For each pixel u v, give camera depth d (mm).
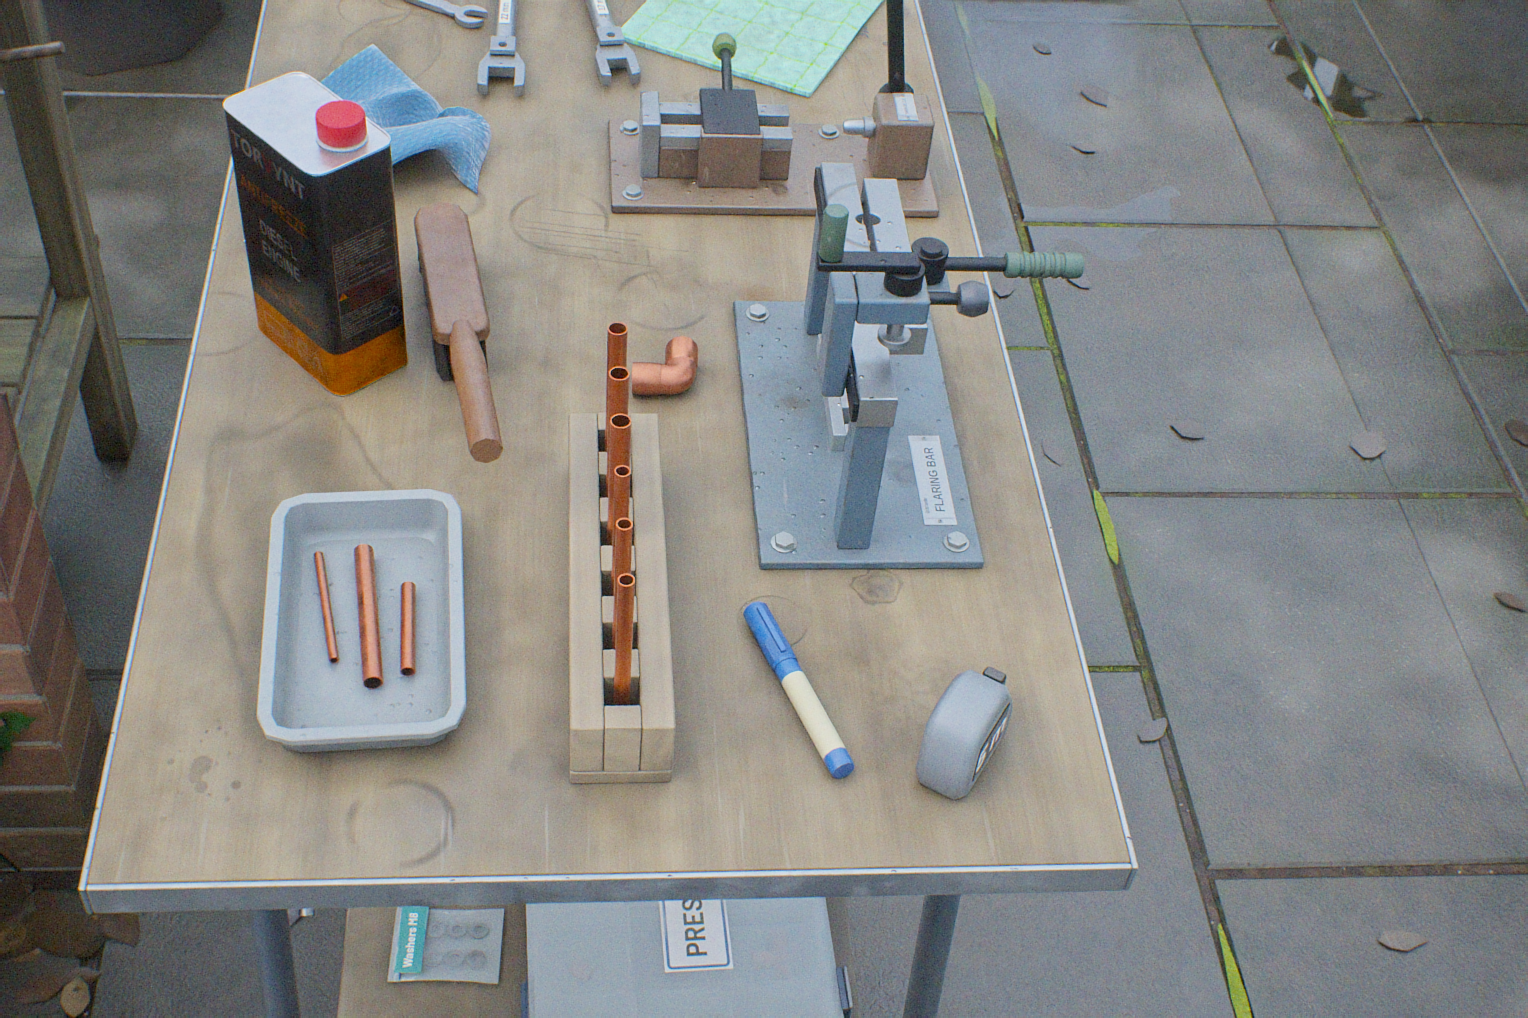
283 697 1114
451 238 1363
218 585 1181
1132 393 2679
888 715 1146
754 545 1239
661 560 1149
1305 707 2291
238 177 1251
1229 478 2569
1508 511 2563
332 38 1628
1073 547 2454
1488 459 2634
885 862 1071
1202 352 2755
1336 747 2250
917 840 1083
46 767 1869
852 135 1565
